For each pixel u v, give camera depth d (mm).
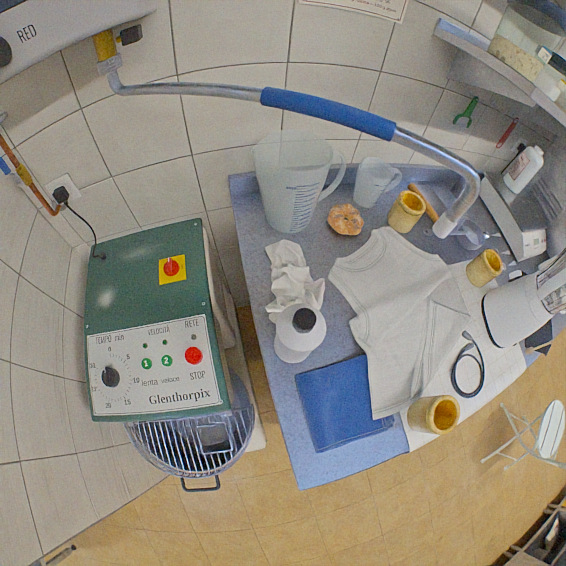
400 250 604
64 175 384
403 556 791
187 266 604
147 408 454
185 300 567
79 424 437
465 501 953
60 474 273
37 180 352
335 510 979
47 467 247
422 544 825
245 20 257
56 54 159
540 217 649
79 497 286
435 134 584
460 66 337
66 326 518
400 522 927
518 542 670
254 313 509
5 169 221
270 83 395
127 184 505
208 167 551
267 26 277
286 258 537
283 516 950
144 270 588
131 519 790
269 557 805
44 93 204
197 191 609
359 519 950
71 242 581
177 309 556
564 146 447
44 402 335
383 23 280
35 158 304
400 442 418
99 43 161
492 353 509
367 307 523
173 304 560
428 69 382
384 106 487
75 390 479
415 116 520
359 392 448
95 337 500
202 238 644
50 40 102
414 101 475
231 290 1201
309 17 269
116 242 614
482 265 531
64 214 484
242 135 497
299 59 355
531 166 538
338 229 593
